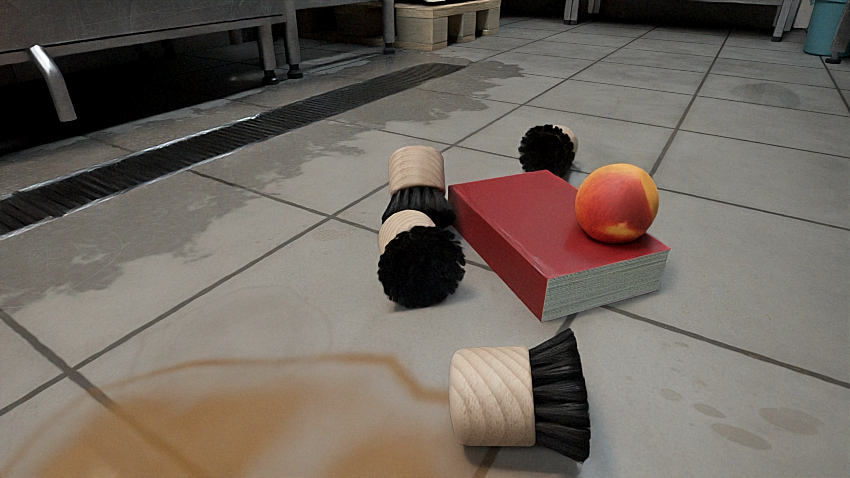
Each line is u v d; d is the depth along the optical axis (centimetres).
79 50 79.3
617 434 31.8
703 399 34.3
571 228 46.8
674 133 86.4
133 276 47.6
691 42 181.6
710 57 154.1
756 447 30.8
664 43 178.5
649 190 42.0
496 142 81.7
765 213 59.4
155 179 68.6
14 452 30.4
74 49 78.7
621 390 35.1
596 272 41.3
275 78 118.4
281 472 29.4
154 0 85.8
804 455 30.2
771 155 77.1
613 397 34.5
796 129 89.1
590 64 141.5
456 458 30.4
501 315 42.5
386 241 43.8
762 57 155.7
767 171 71.2
